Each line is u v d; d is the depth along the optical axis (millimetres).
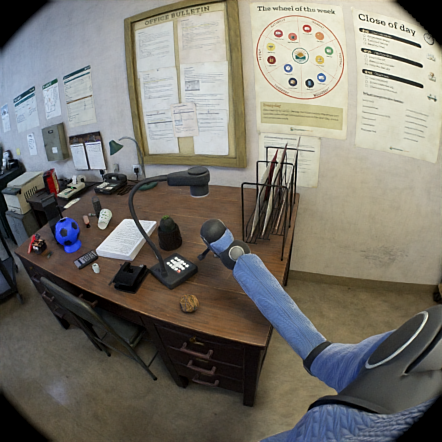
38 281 1176
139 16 1257
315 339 639
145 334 1636
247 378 921
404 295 1670
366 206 1516
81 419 982
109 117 1819
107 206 1634
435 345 123
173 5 1167
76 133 2017
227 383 1015
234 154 1650
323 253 1817
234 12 1113
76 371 1300
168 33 1313
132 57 1462
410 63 922
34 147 2339
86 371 1315
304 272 1958
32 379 1141
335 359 394
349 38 1013
